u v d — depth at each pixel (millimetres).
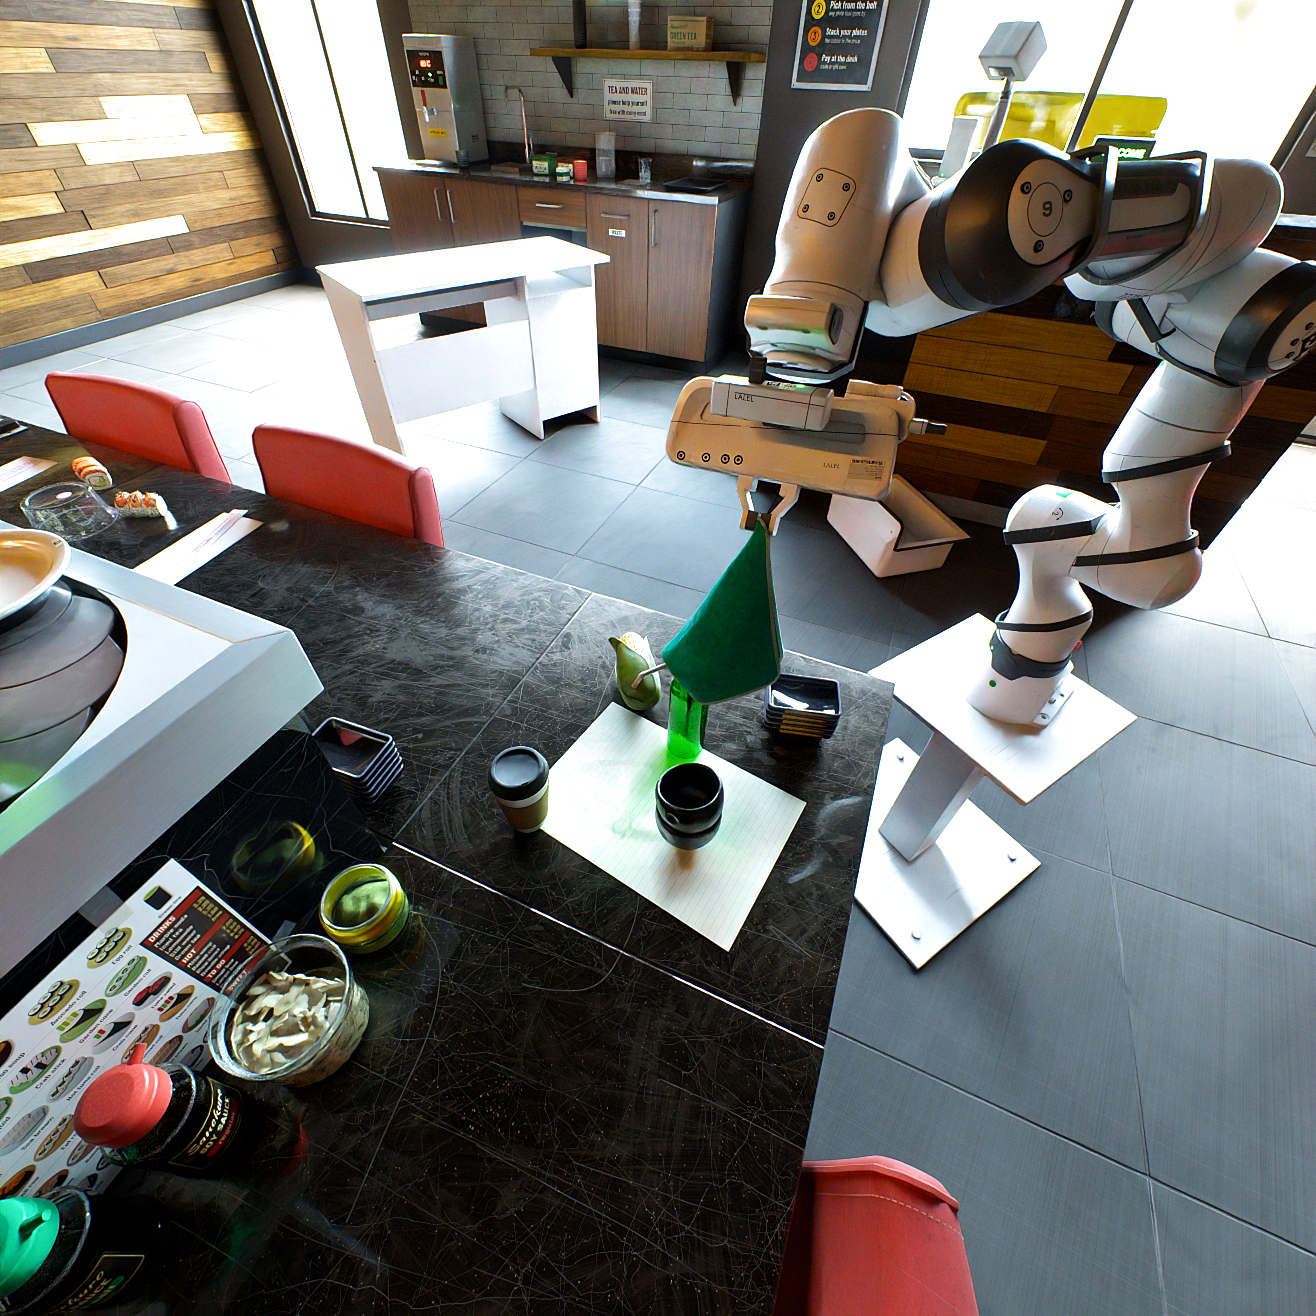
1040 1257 979
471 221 3608
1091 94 2744
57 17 3342
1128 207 439
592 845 699
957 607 2162
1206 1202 1032
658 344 3632
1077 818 1560
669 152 3483
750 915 646
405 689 866
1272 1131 1103
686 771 682
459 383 2611
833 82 3012
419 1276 450
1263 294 568
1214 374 669
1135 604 841
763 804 743
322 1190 483
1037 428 2240
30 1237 363
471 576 1058
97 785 372
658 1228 471
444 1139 507
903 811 1399
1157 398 730
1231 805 1596
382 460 1140
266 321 4286
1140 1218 1015
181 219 4147
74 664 446
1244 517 2648
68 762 381
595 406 3148
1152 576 802
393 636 944
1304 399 1895
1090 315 1964
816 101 3096
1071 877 1444
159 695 422
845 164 445
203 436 1348
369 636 943
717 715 844
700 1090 535
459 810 729
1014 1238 995
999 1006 1241
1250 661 1993
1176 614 2159
